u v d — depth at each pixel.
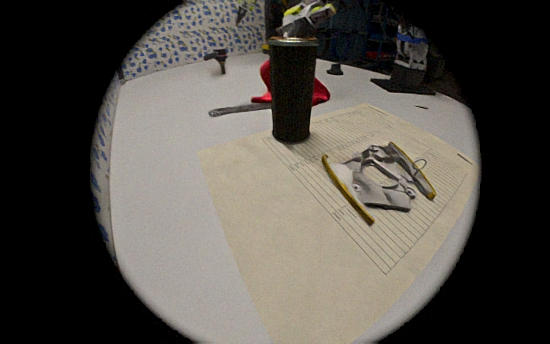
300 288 0.133
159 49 0.753
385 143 0.290
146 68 0.761
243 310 0.120
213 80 0.590
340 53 2.275
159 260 0.145
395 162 0.236
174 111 0.393
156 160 0.254
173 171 0.236
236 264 0.147
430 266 0.139
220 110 0.387
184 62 0.872
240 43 1.014
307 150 0.273
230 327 0.110
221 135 0.306
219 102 0.426
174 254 0.150
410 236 0.163
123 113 0.407
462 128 0.353
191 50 0.861
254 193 0.207
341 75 0.643
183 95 0.479
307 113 0.262
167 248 0.154
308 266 0.146
